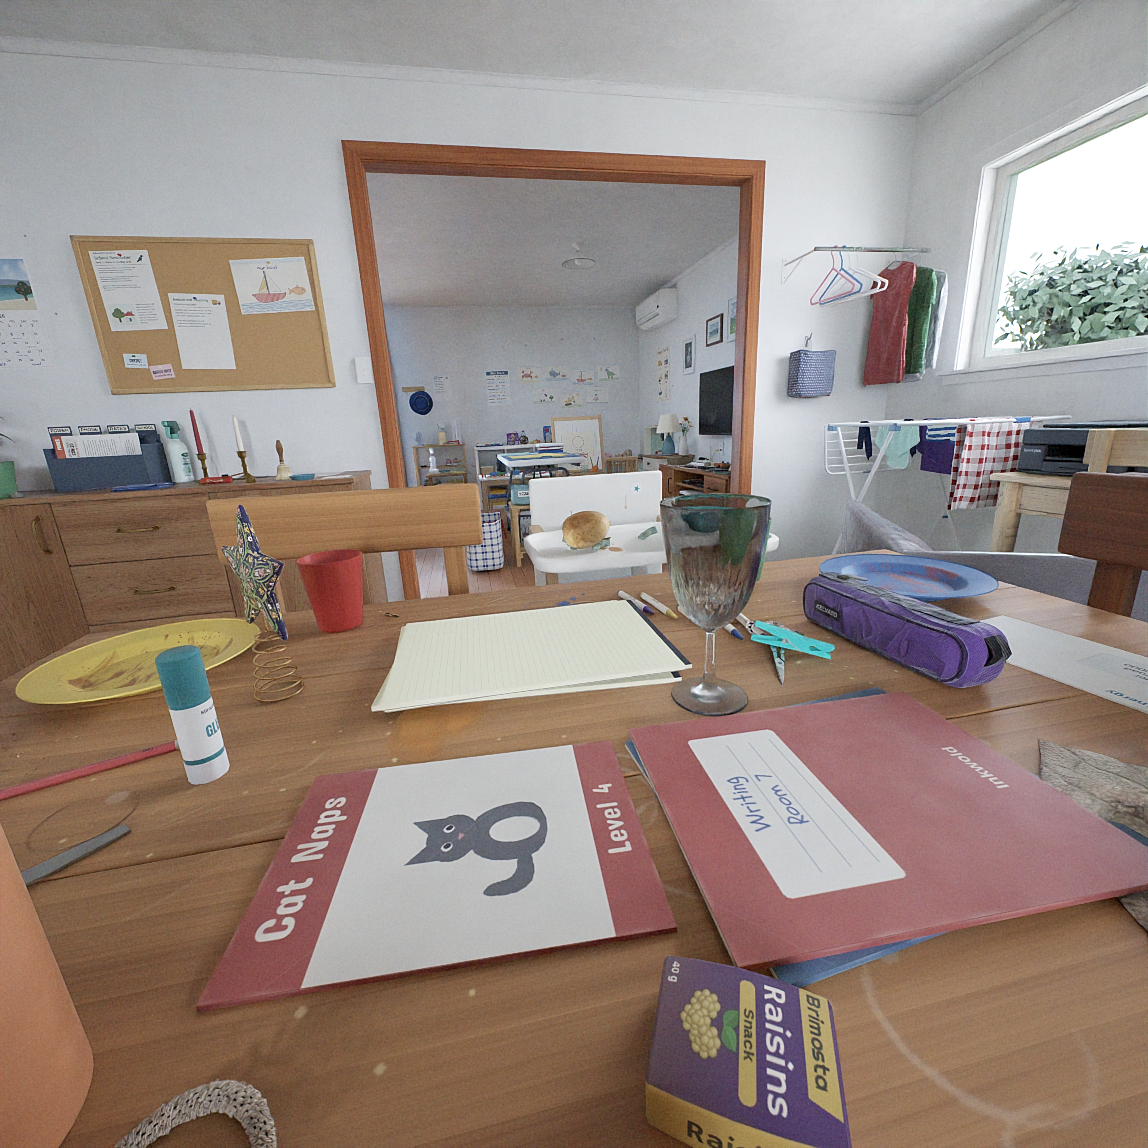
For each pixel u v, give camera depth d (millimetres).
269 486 2009
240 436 2237
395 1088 189
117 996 225
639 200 3493
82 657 549
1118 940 228
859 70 2269
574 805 321
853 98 2471
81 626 2009
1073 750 351
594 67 2167
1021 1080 183
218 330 2212
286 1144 175
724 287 4542
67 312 2104
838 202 2614
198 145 2057
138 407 2233
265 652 465
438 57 2064
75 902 273
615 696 452
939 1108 176
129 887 281
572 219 3760
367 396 2402
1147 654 479
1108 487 577
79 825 329
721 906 244
